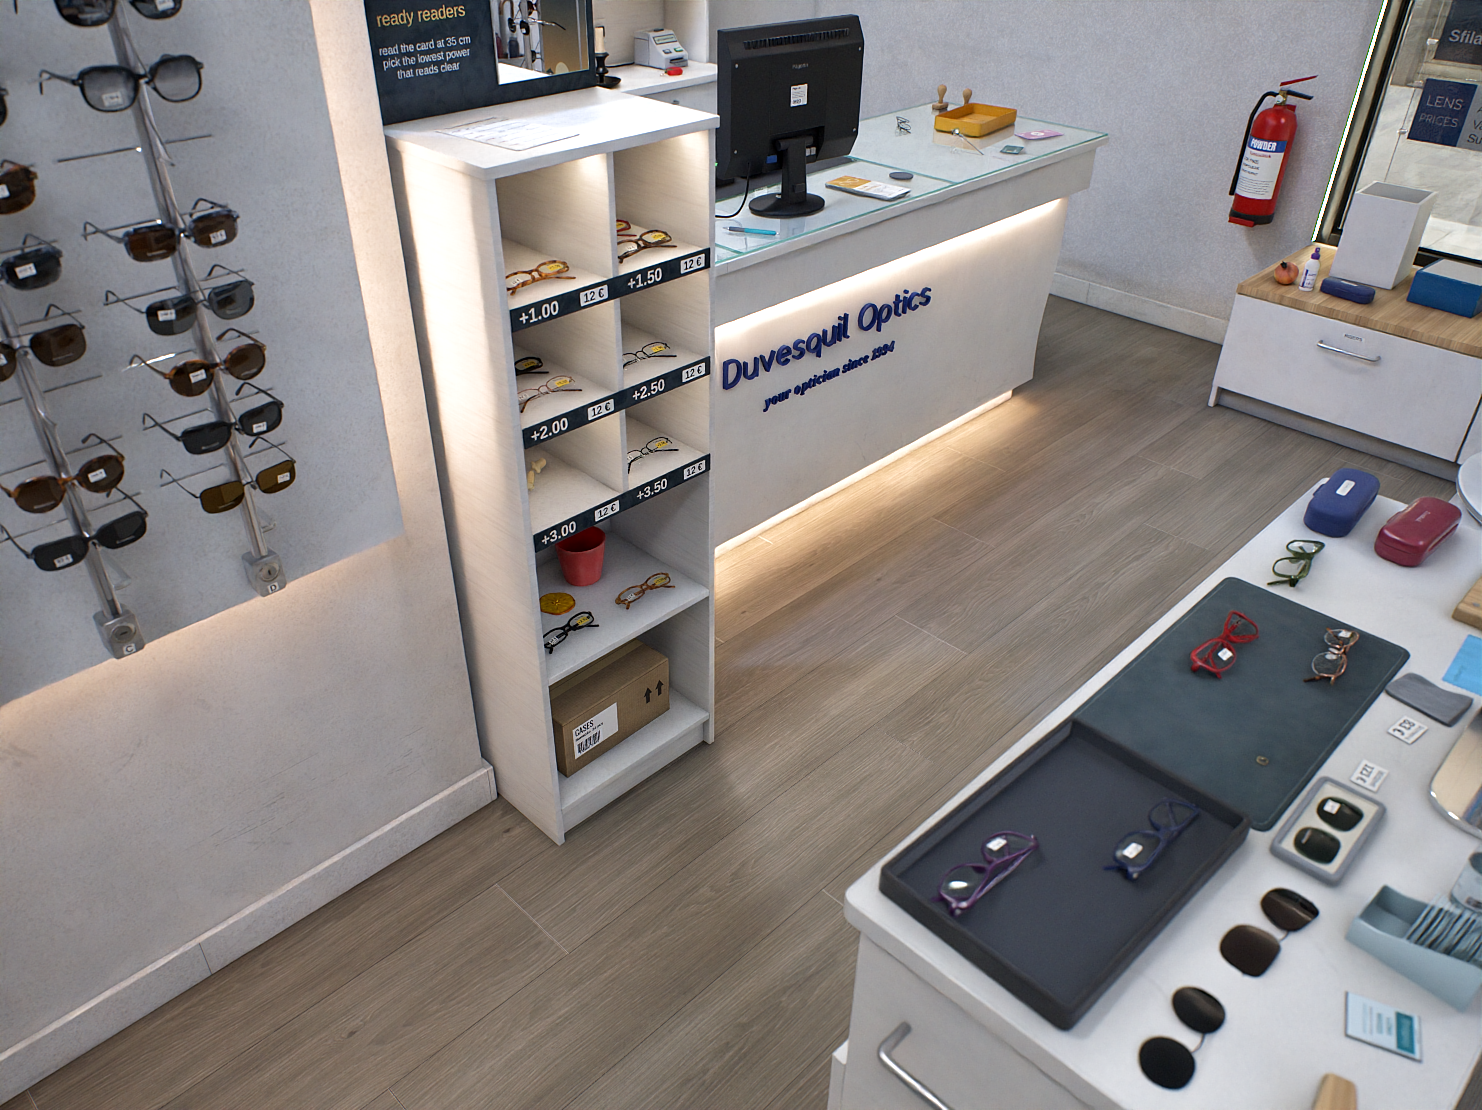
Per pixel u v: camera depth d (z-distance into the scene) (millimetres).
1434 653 1438
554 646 2168
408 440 1925
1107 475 3644
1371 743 1300
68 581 1519
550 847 2336
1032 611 3029
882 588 3113
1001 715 2683
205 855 1975
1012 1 4599
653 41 4473
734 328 2799
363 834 2227
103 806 1795
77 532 1361
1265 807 1213
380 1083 1905
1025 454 3758
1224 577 1576
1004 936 1068
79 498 1346
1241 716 1334
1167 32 4220
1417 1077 959
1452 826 1195
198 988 2054
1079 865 1140
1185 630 1471
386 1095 1887
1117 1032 992
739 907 2213
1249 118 4033
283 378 1620
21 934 1784
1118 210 4628
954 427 3903
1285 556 1621
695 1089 1900
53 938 1827
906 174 3133
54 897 1799
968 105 3708
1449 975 1005
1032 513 3446
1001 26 4674
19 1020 1844
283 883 2130
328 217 1571
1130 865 1112
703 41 4580
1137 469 3678
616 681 2395
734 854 2324
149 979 1979
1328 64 3888
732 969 2095
